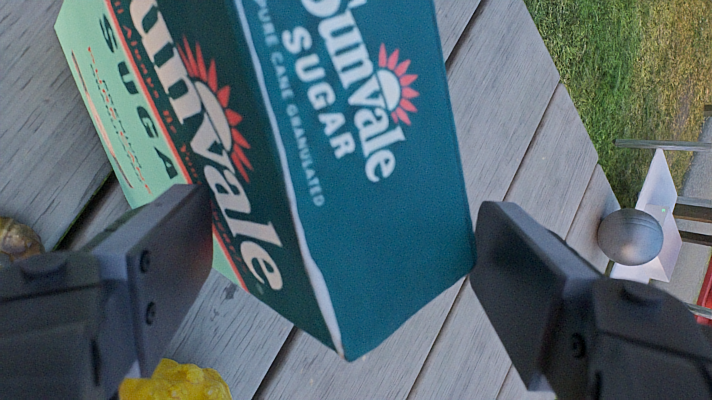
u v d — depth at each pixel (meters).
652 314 0.053
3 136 0.175
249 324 0.258
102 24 0.104
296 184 0.063
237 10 0.054
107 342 0.056
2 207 0.178
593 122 2.114
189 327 0.235
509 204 0.093
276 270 0.085
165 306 0.072
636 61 2.388
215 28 0.060
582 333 0.059
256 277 0.095
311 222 0.066
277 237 0.077
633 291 0.055
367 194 0.071
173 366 0.210
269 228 0.079
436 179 0.081
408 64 0.072
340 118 0.065
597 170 0.534
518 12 0.385
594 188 0.533
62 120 0.187
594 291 0.057
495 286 0.087
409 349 0.352
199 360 0.241
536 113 0.425
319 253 0.068
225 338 0.249
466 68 0.350
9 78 0.174
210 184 0.092
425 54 0.075
